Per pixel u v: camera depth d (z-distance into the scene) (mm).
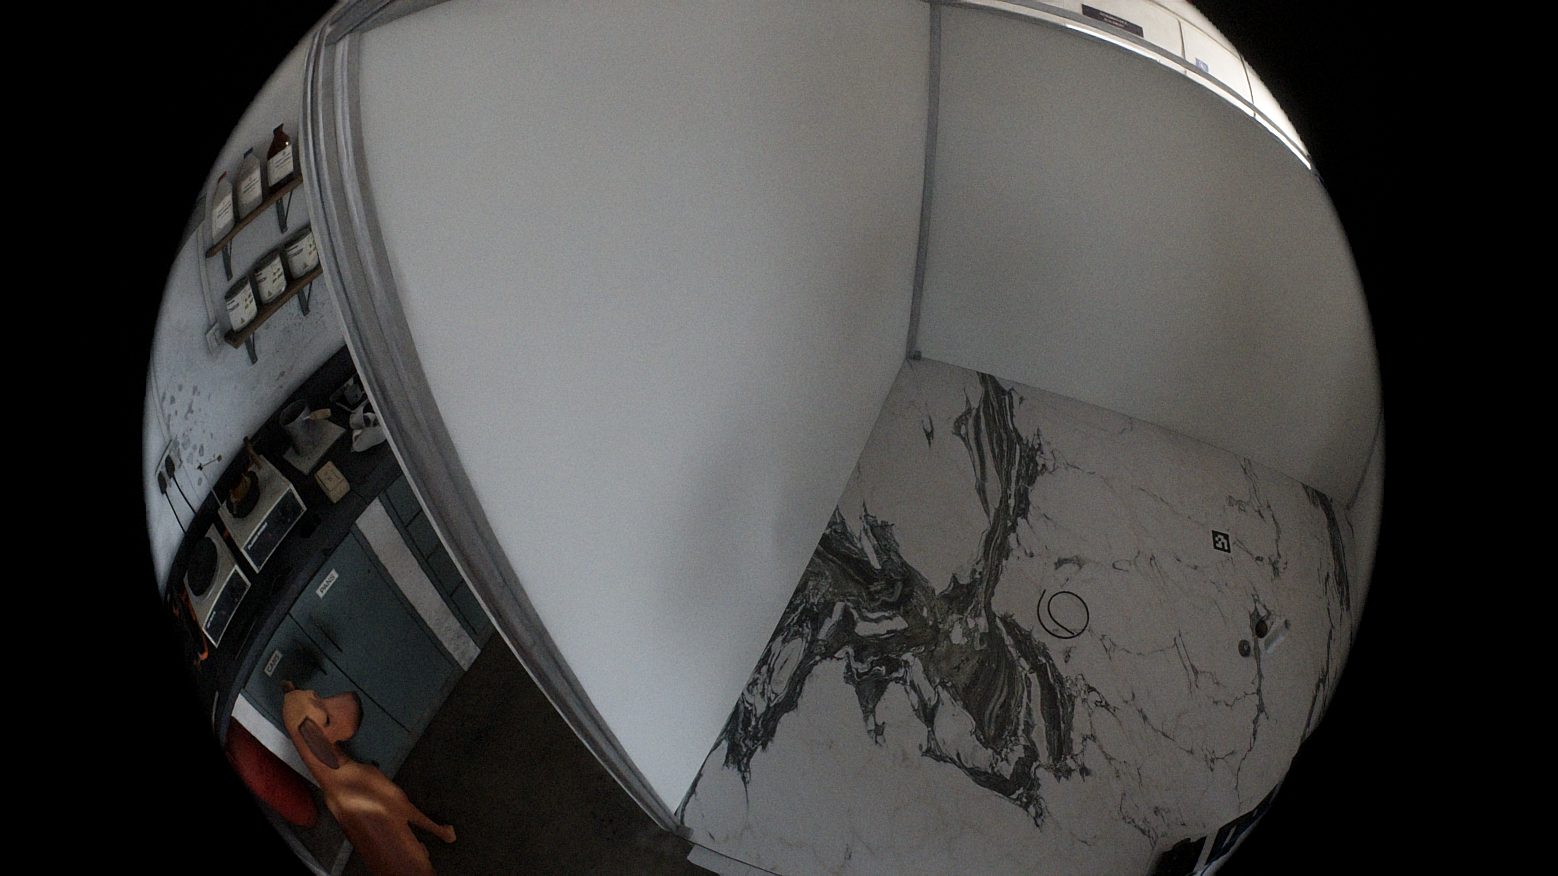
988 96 1078
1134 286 1203
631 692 543
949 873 681
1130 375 1352
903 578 1100
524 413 319
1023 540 1149
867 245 924
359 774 994
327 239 162
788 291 652
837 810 784
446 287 240
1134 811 689
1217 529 1120
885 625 1028
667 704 641
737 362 577
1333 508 1099
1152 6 3332
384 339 195
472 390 276
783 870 710
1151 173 1002
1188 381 1270
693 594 630
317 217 156
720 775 833
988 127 1130
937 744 855
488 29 192
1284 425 1152
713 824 770
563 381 345
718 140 421
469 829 1392
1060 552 1120
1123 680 891
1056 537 1149
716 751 864
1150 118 911
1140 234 1114
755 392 643
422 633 1594
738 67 407
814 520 1078
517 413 314
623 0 262
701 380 517
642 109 325
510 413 308
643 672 559
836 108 631
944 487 1263
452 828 1362
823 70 561
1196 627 942
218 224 836
